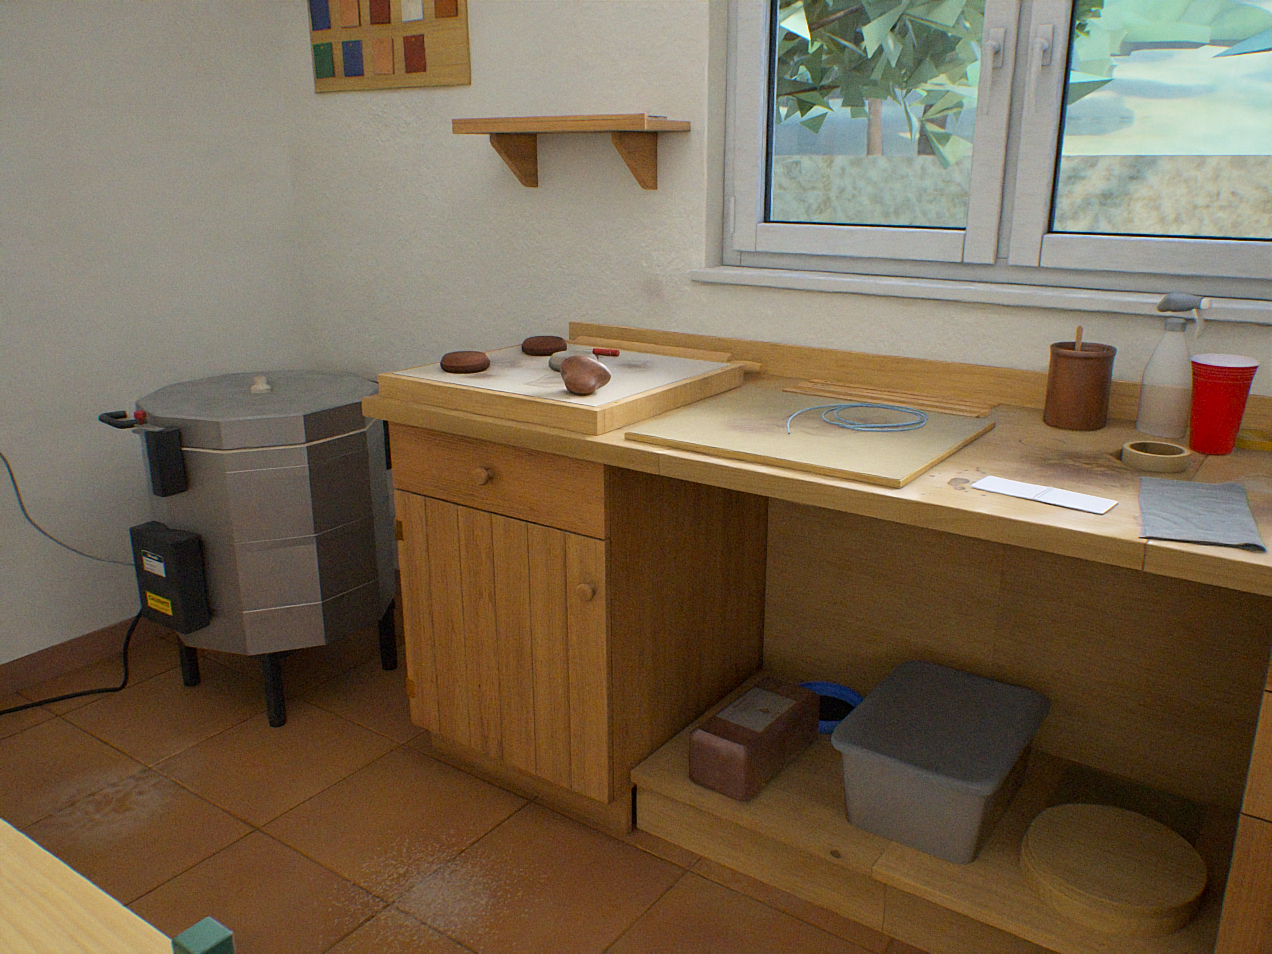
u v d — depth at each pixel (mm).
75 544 2816
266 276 3156
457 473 2102
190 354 2996
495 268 2781
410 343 3039
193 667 2764
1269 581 1259
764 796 2038
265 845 2131
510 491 2028
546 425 1909
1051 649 2125
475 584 2151
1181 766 2032
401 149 2874
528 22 2531
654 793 2129
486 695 2215
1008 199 2066
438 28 2681
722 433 1806
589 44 2447
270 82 3059
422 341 3008
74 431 2763
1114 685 2069
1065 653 2110
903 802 2018
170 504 2439
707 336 2422
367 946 1858
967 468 1647
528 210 2670
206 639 2523
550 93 2544
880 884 1862
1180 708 2007
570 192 2581
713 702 2375
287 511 2434
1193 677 1979
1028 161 2007
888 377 2190
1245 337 1824
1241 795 1980
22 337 2618
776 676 2506
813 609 2428
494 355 2328
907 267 2216
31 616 2752
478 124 2464
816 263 2332
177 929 1901
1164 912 1653
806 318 2296
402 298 3013
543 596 2045
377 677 2815
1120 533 1364
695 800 2042
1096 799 2024
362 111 2925
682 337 2461
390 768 2398
